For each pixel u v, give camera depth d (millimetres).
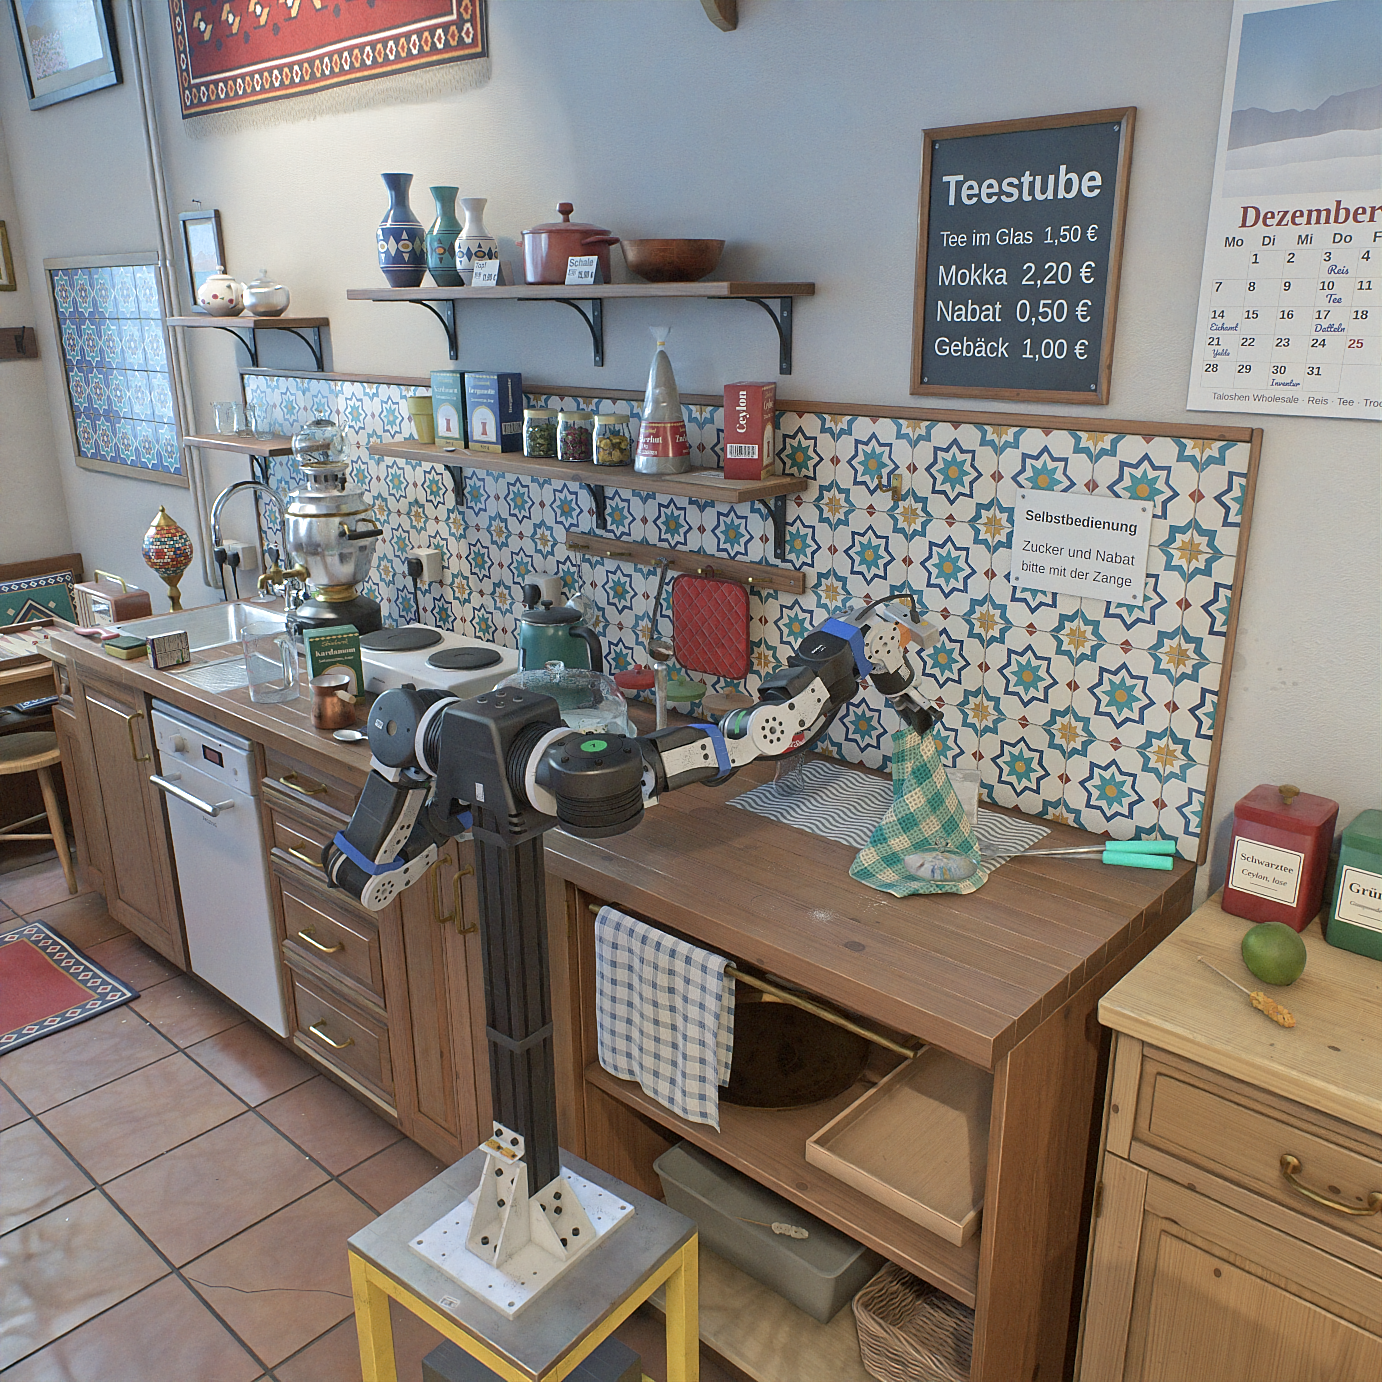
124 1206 2403
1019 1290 1601
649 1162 2195
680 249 1978
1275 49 1482
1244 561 1643
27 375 4181
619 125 2218
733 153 2063
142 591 3286
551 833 1909
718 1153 1821
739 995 2185
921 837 1742
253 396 3289
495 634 2808
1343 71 1440
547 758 1374
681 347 2241
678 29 2081
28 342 4147
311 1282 2214
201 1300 2179
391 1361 1736
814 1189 1728
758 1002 2185
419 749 1495
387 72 2594
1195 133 1572
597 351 2377
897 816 1727
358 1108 2690
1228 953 1546
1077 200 1686
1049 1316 1712
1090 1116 1670
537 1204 1624
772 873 1770
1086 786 1882
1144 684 1781
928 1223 1647
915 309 1882
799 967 1551
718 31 2027
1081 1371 1627
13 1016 3039
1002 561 1890
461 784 1455
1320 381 1531
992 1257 1507
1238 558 1643
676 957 1682
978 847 1787
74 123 3639
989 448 1859
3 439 4166
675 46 2093
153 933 3135
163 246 3399
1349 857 1519
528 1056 1585
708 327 2188
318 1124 2639
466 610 2863
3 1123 2649
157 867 3021
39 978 3209
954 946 1567
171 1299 2178
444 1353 1757
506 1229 1604
